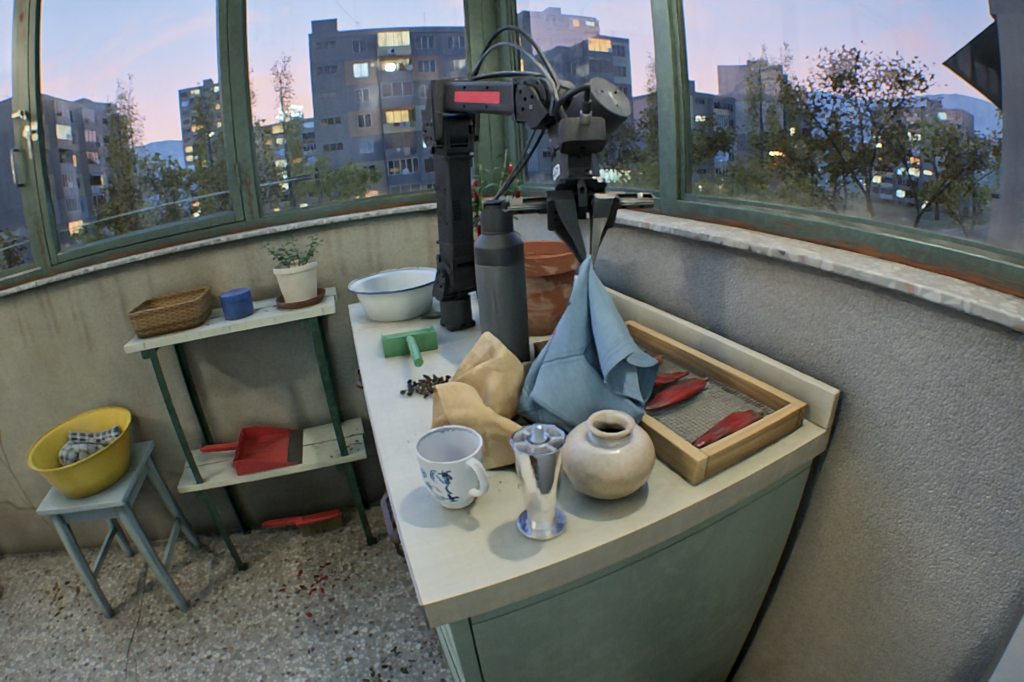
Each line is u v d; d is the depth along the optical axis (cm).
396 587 120.4
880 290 40.6
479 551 36.7
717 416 53.5
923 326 36.1
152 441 116.5
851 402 46.0
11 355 94.8
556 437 36.6
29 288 91.6
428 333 79.2
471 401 46.6
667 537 39.9
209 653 90.9
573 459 40.4
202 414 125.2
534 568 34.5
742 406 53.1
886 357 40.9
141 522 126.0
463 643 35.2
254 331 127.4
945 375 34.1
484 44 132.2
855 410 45.5
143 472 109.6
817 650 50.4
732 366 61.5
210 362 124.3
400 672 93.2
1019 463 26.0
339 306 135.6
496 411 50.8
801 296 51.4
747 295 60.2
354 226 130.6
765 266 56.2
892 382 40.4
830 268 43.4
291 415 138.8
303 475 145.8
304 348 134.9
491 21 130.4
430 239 140.4
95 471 87.8
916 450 37.7
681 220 73.5
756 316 59.2
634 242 83.5
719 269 64.5
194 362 122.2
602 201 49.0
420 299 96.8
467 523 40.1
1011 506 26.4
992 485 28.7
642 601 42.9
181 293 112.0
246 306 108.4
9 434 98.4
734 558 48.1
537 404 51.0
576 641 41.0
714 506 41.5
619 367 49.8
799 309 52.0
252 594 113.5
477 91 64.2
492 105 62.4
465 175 78.8
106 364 110.4
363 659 96.2
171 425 123.6
